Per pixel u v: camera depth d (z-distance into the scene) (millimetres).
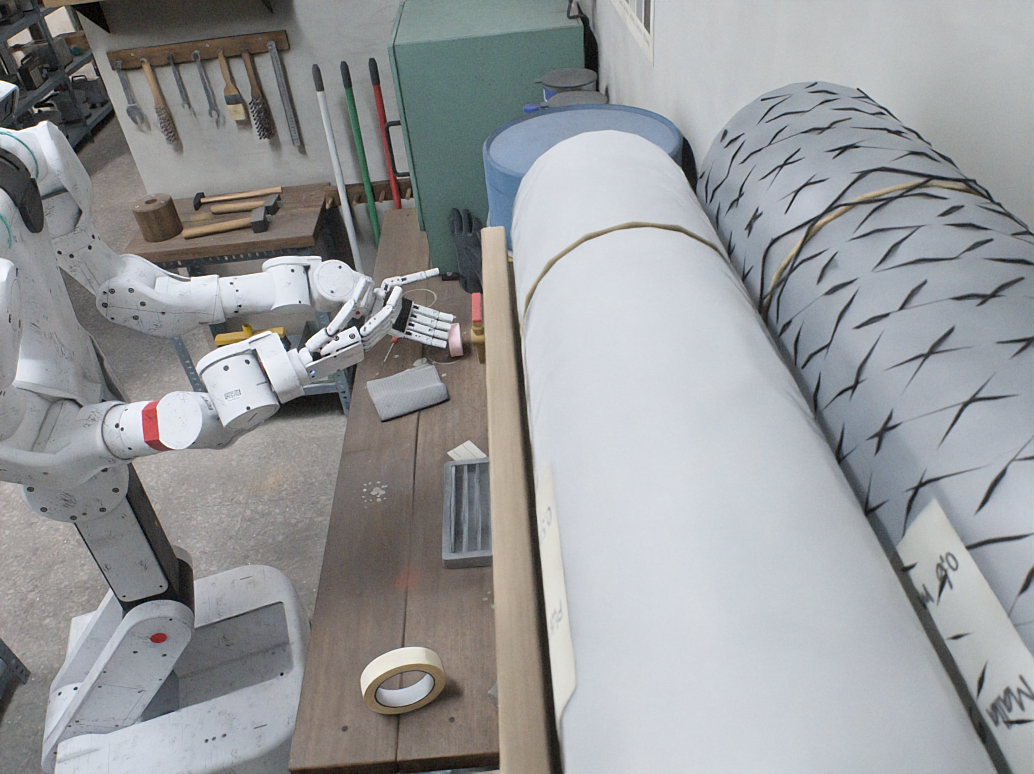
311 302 1540
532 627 260
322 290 1475
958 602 199
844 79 492
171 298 1389
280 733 1576
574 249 322
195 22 2322
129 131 2515
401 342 1736
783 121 370
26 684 2138
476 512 1294
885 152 322
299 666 1693
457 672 1095
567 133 949
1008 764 178
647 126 946
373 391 1585
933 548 211
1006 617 184
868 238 285
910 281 260
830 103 369
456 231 1800
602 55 1587
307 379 1053
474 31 1610
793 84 397
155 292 1374
